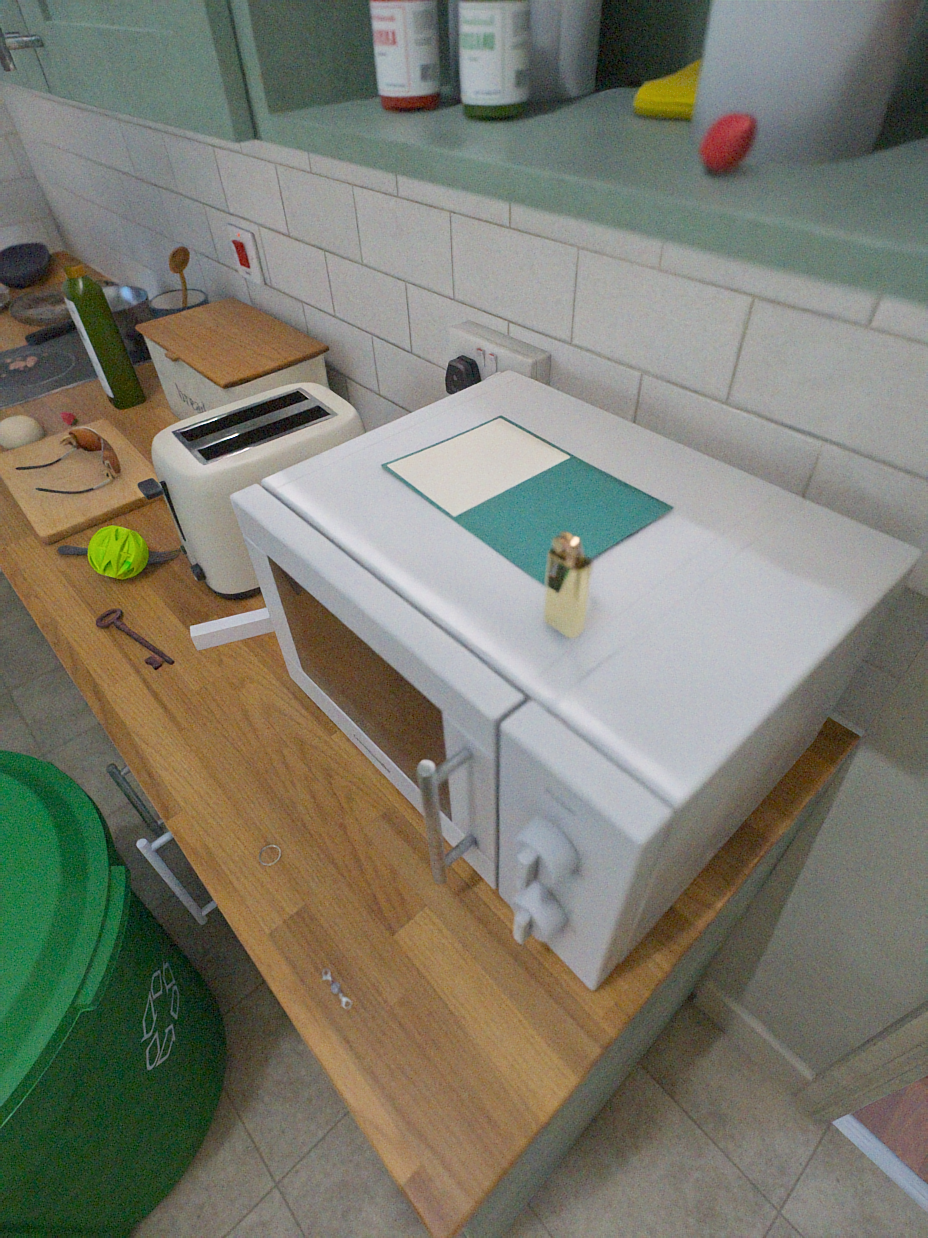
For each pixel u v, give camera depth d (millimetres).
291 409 871
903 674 653
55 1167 837
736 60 323
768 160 337
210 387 1046
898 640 638
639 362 700
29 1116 731
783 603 482
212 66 468
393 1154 479
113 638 853
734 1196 1145
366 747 677
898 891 811
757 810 661
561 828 423
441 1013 542
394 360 1029
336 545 552
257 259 1175
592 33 481
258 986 1398
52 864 820
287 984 560
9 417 1186
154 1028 981
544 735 408
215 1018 1272
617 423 669
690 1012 1344
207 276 1377
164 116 553
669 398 694
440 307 889
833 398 572
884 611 540
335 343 1133
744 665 441
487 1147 481
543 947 576
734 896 642
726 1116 1223
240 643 841
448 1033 532
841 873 869
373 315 1011
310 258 1062
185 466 783
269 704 771
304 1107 1249
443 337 915
